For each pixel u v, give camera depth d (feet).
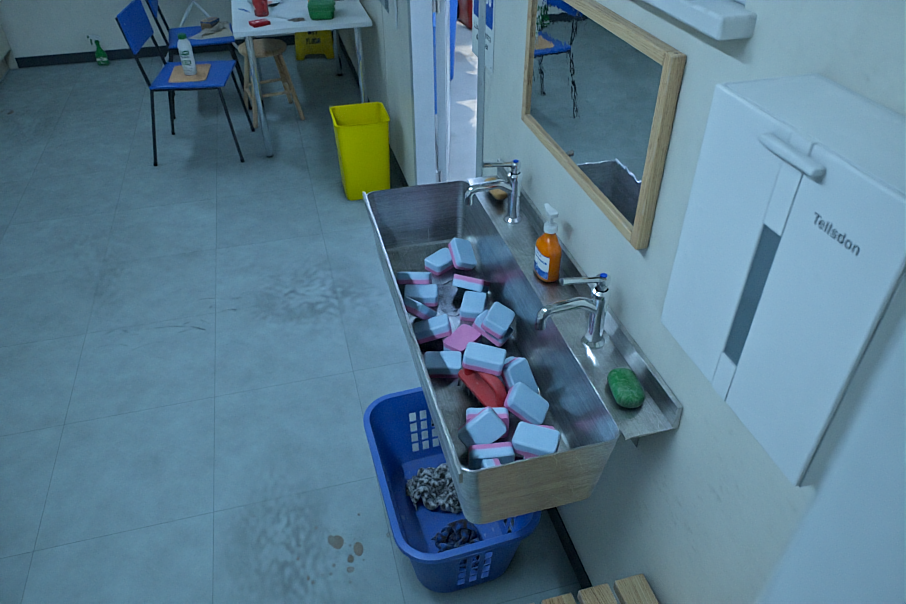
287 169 12.646
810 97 2.323
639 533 4.737
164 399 7.988
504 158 6.289
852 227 1.940
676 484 4.101
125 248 10.551
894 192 1.795
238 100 15.349
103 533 6.576
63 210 11.485
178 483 7.038
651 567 4.637
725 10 2.824
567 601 4.488
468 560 5.692
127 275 9.979
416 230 6.528
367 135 11.031
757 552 3.399
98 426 7.661
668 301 2.999
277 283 9.805
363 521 6.670
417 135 10.185
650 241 3.928
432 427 7.118
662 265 3.841
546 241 4.941
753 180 2.320
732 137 2.390
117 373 8.340
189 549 6.436
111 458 7.300
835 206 1.988
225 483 7.035
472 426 4.471
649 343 4.142
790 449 2.361
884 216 1.828
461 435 4.480
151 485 7.019
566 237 5.147
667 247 3.757
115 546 6.465
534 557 6.355
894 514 0.515
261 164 12.813
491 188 5.528
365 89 12.759
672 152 3.554
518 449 4.416
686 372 3.778
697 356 2.843
